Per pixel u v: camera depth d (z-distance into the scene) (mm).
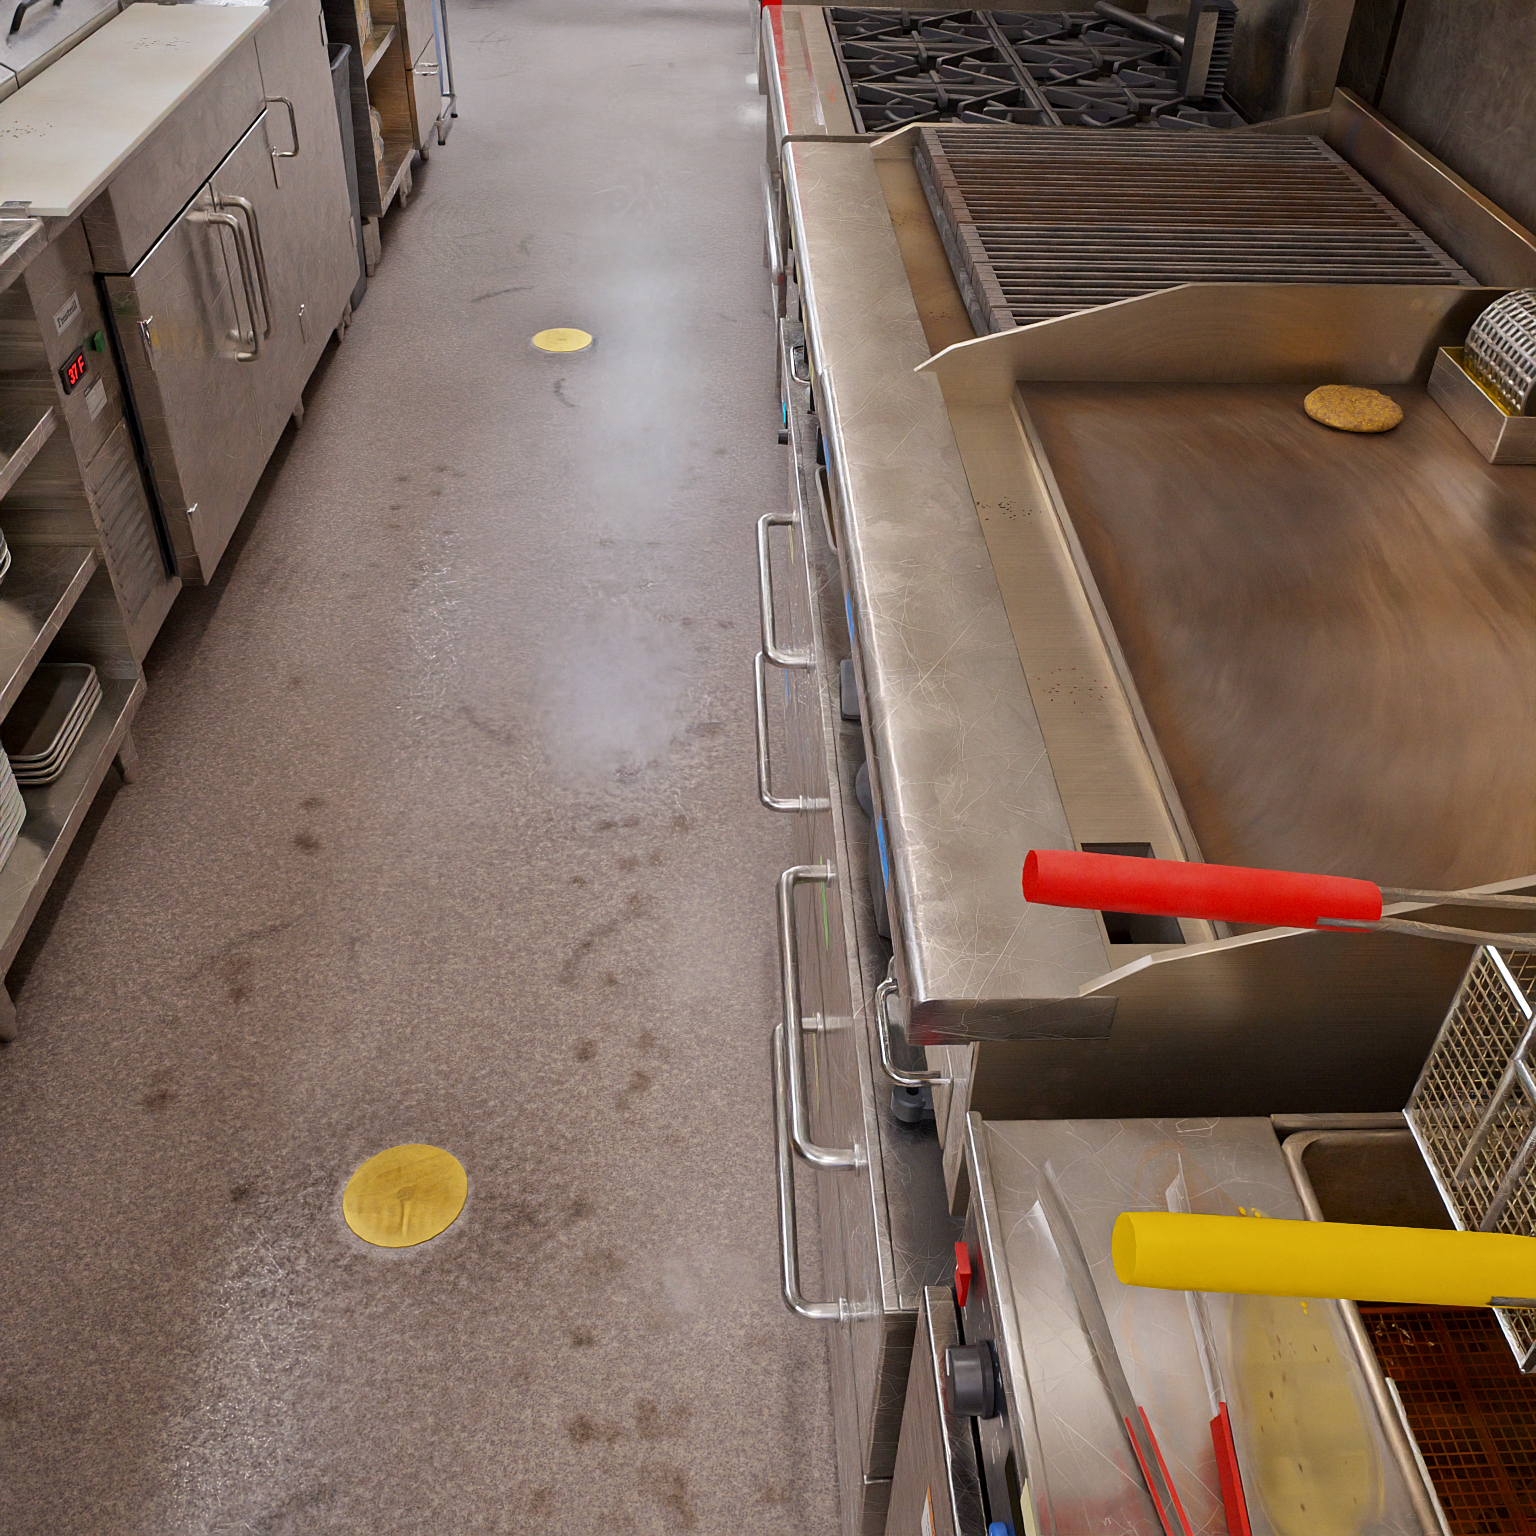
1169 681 1164
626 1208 1886
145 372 2428
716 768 2587
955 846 993
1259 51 2483
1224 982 889
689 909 2312
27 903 2024
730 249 4585
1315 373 1609
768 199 3032
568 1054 2079
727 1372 1718
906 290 1846
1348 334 1583
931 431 1478
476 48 6408
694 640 2896
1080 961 913
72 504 2232
